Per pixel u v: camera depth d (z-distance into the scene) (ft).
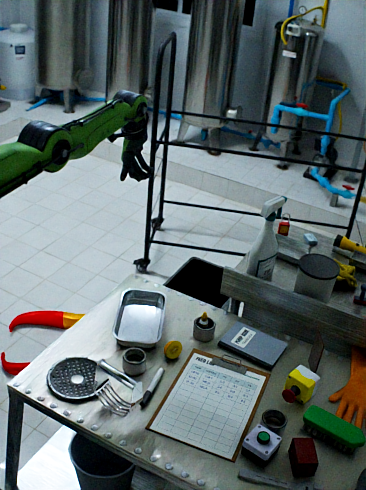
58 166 3.618
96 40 16.953
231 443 4.259
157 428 4.325
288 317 5.466
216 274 7.021
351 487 3.981
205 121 13.867
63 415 4.355
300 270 5.376
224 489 3.911
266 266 5.678
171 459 4.098
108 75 14.590
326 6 13.220
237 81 15.380
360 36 13.234
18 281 9.916
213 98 13.555
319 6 13.189
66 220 11.842
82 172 13.846
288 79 12.880
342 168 8.933
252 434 4.158
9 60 15.892
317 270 5.327
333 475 4.069
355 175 14.037
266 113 13.636
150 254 11.042
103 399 4.544
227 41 12.856
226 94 13.648
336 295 5.674
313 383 4.605
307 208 12.451
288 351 5.240
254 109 15.516
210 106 13.659
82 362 4.853
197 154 14.159
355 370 5.046
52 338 8.767
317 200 12.608
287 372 4.997
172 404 4.552
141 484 5.889
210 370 4.926
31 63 16.150
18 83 16.283
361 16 12.999
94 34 16.889
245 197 13.104
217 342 5.267
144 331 5.259
